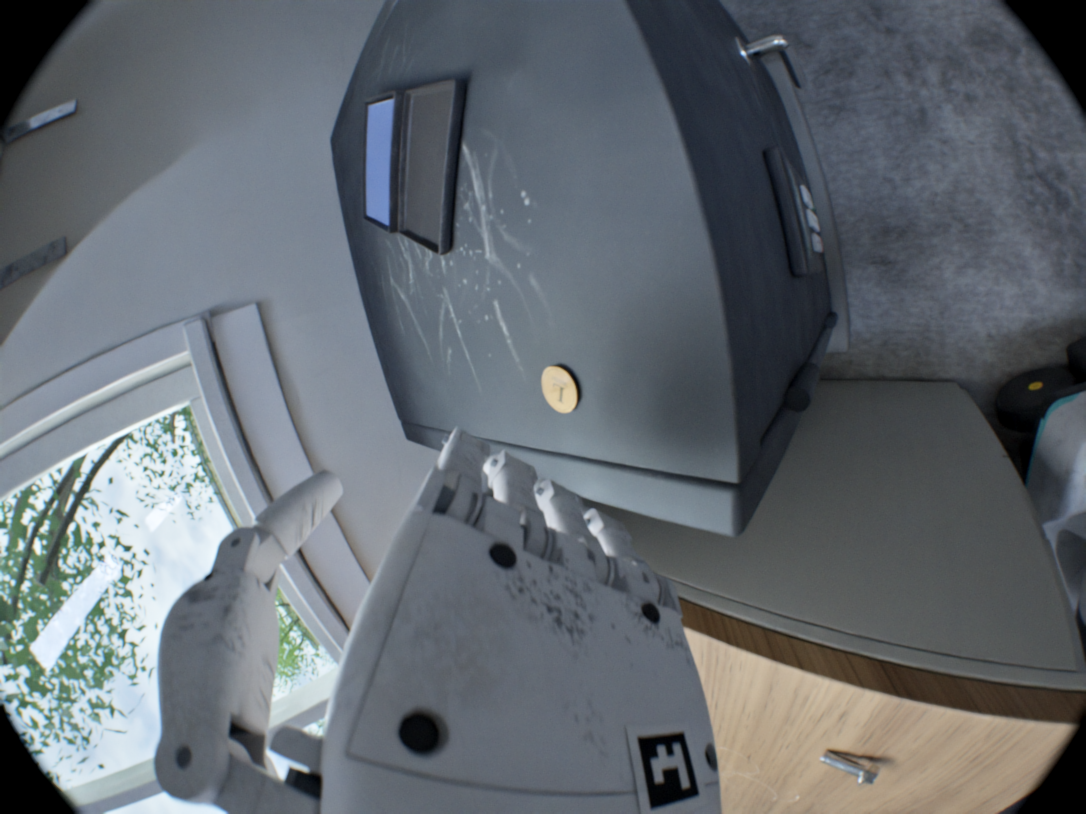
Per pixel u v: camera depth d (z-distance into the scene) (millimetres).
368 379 428
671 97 87
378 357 416
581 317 154
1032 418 233
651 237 114
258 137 282
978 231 298
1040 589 82
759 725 202
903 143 342
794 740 176
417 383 337
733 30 208
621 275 130
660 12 94
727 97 139
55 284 137
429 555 55
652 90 87
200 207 256
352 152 285
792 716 173
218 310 294
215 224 274
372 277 341
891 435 363
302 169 333
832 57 345
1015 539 130
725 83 141
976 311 355
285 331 352
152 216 215
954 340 410
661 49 86
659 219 109
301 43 273
